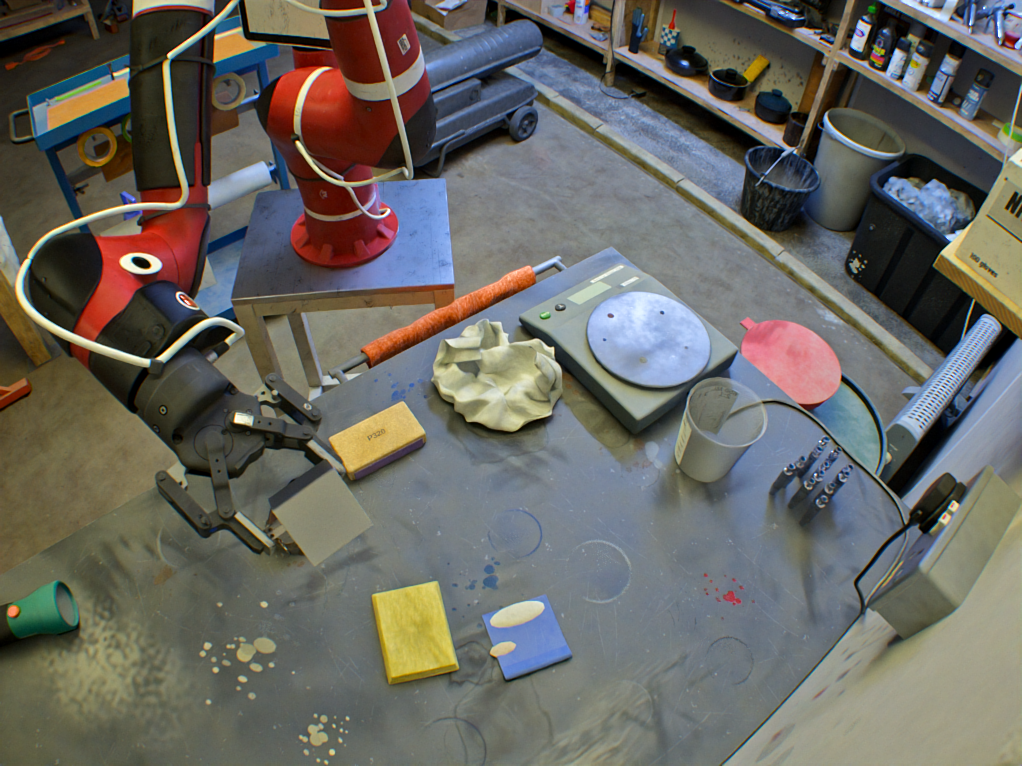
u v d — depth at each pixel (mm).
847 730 384
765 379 964
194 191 590
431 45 3655
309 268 1144
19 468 1736
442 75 2516
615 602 738
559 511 810
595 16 3465
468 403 869
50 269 454
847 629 721
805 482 783
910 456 1967
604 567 766
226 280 2136
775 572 768
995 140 1887
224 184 1948
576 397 924
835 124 2547
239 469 477
